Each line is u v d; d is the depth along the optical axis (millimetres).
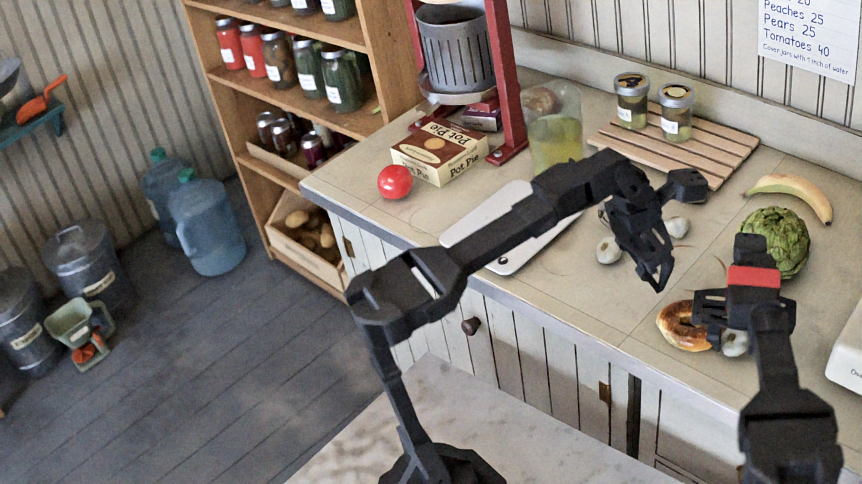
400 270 938
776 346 792
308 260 2715
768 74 1411
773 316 829
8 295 2500
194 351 2643
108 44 2841
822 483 618
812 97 1360
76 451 2349
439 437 1289
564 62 1789
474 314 1500
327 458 1290
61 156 2863
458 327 1578
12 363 2615
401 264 946
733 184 1415
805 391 716
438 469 1051
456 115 1768
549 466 1205
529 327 1382
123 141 3049
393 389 974
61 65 2726
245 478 2187
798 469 640
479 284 1350
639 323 1195
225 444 2299
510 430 1275
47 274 2984
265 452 2254
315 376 2466
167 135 3195
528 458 1225
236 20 2408
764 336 810
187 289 2916
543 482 1183
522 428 1274
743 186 1405
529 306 1273
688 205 1391
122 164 3082
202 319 2767
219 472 2217
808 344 1090
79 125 2876
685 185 1001
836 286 1166
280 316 2712
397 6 1722
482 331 1514
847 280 1170
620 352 1160
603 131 1586
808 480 637
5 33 2504
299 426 2315
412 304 891
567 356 1343
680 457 1253
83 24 2730
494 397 1336
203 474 2218
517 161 1588
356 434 1322
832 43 1259
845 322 1105
